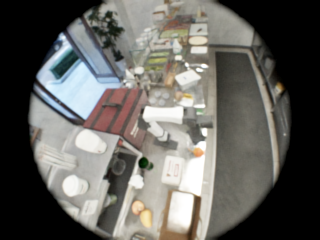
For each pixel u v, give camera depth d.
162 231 0.513
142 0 2.368
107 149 0.568
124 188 0.761
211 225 1.190
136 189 0.785
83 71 3.830
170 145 0.895
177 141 0.900
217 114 1.947
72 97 3.125
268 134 1.585
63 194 0.484
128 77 1.163
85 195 0.469
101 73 2.948
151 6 2.476
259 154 1.482
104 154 0.560
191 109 0.501
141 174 0.834
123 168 0.817
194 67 1.335
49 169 1.877
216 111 1.981
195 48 1.538
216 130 1.807
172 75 1.314
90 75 3.540
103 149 0.536
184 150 0.864
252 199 1.222
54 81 3.801
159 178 0.796
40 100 1.661
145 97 0.906
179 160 0.763
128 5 2.522
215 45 2.950
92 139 0.458
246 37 2.497
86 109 2.700
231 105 1.980
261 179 1.314
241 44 2.703
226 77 2.345
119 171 0.830
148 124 0.607
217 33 2.673
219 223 1.182
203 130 0.915
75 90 3.284
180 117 0.493
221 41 2.815
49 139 1.890
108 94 0.914
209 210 1.287
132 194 0.772
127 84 1.090
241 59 2.566
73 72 4.013
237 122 1.799
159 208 0.697
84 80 3.465
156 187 0.769
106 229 0.632
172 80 1.217
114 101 0.857
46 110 1.796
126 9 2.625
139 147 0.919
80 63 4.302
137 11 2.640
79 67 4.111
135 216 0.694
